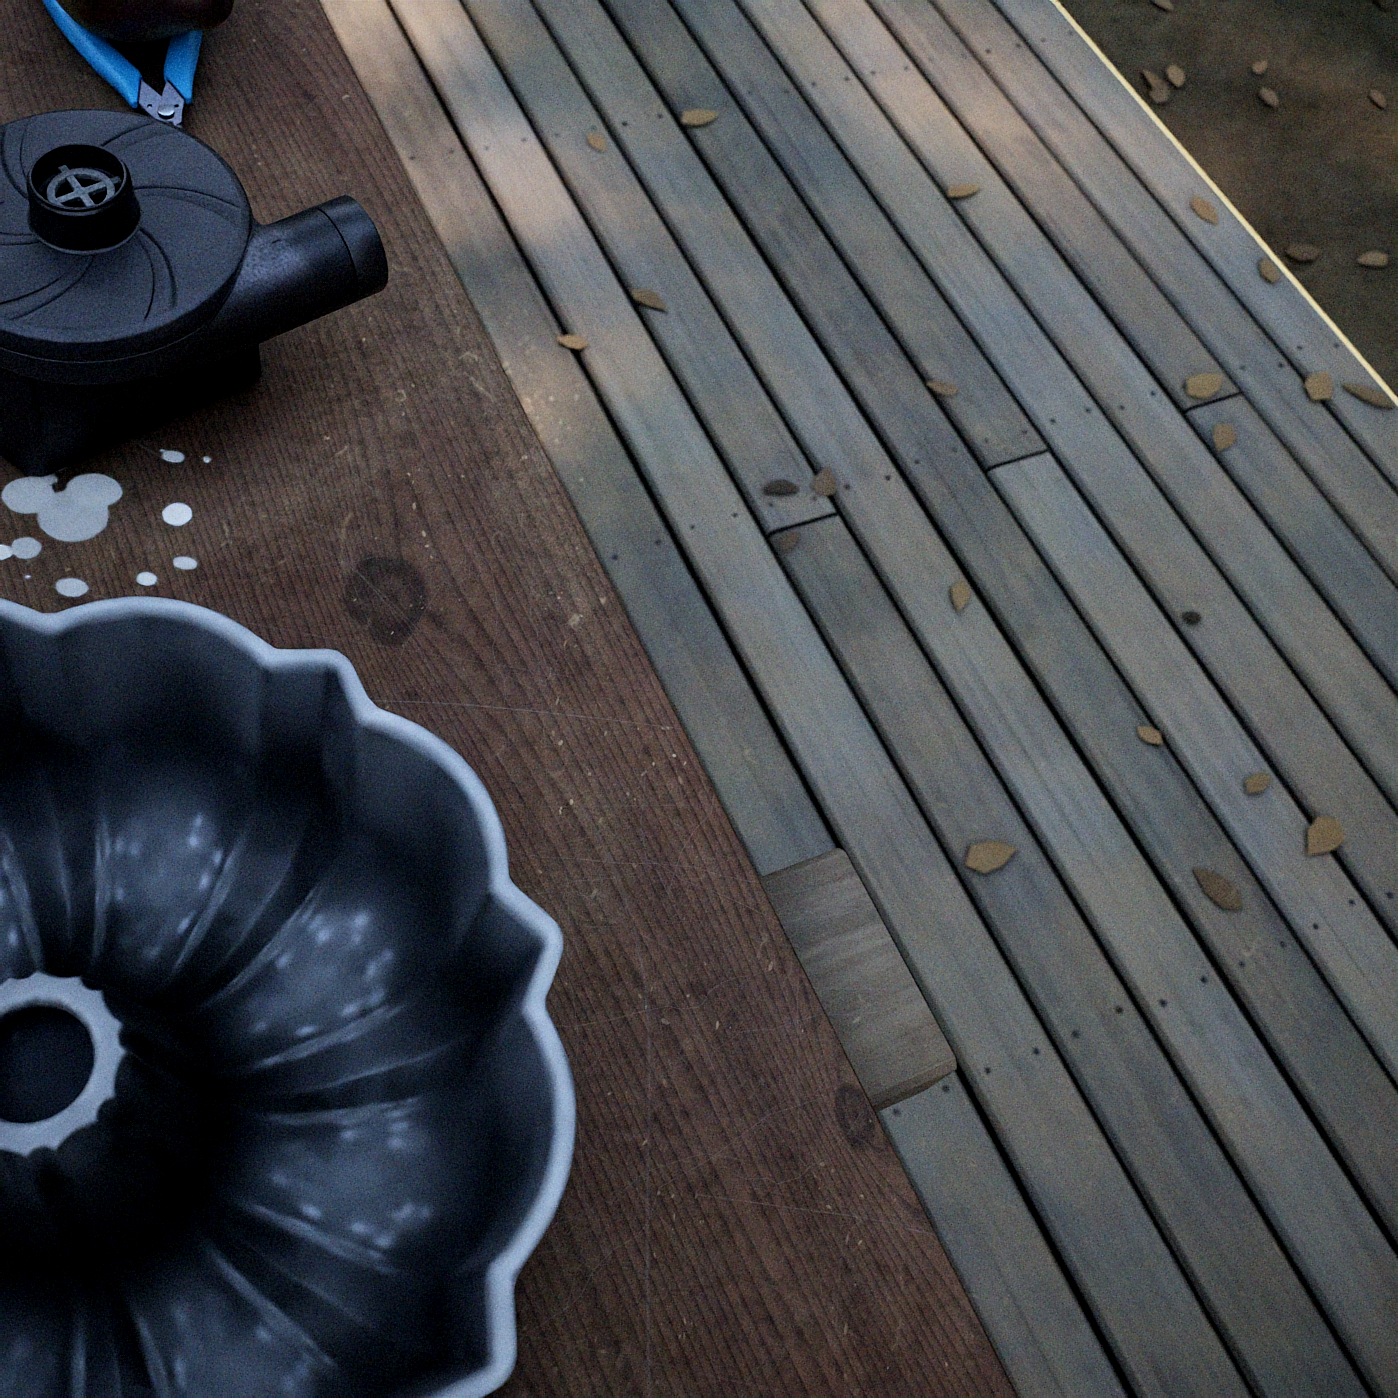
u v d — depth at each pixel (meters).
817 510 1.568
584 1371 0.415
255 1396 0.395
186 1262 0.402
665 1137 0.451
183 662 0.430
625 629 0.546
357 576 0.543
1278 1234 1.235
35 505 0.541
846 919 0.533
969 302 1.765
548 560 0.558
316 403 0.583
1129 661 1.517
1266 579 1.598
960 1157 1.229
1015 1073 1.272
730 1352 0.422
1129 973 1.336
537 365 1.626
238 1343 0.401
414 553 0.552
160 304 0.486
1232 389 1.743
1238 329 1.800
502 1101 0.396
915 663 1.483
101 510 0.544
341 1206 0.422
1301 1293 1.206
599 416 1.599
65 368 0.485
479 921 0.396
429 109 1.823
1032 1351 1.156
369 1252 0.410
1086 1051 1.292
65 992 0.356
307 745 0.441
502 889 0.382
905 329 1.727
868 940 0.530
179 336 0.491
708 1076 0.463
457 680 0.526
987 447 1.646
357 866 0.455
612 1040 0.465
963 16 2.064
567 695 0.528
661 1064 0.463
